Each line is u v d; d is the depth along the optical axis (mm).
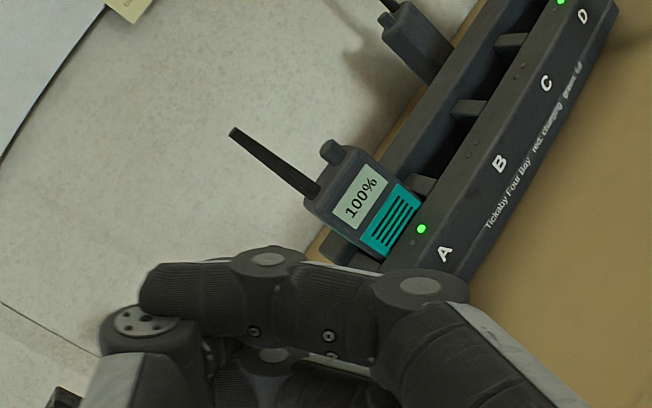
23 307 466
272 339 126
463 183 352
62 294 483
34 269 466
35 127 444
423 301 106
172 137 506
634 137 320
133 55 472
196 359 119
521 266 341
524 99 355
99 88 464
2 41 392
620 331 254
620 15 395
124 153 488
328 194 348
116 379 95
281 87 544
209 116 518
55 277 477
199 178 526
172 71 492
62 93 449
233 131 323
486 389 75
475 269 365
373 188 359
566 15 364
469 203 350
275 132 551
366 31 573
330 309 114
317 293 117
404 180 411
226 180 539
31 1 396
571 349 273
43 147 451
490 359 82
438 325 95
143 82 482
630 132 325
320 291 117
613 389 236
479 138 366
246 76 526
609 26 387
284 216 575
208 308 122
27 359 476
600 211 312
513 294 333
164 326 116
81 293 492
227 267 128
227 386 131
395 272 122
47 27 408
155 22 475
